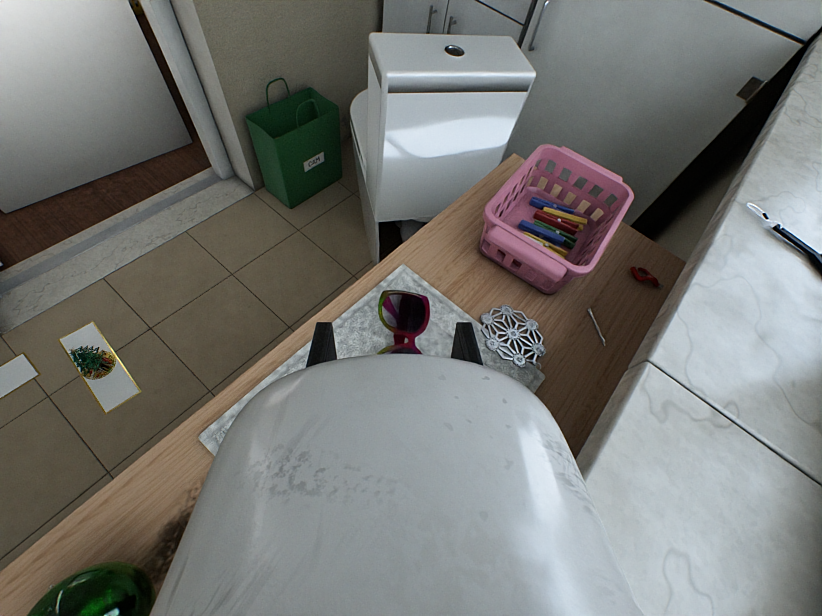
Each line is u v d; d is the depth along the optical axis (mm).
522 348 458
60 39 1157
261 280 1378
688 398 292
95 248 1346
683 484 258
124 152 1505
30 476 994
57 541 315
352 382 62
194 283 1336
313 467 50
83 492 994
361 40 1502
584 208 610
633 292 536
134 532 325
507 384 69
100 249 1347
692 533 243
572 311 504
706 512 251
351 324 446
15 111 1198
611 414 286
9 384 1095
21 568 303
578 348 477
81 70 1241
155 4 1038
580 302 514
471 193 591
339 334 438
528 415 64
